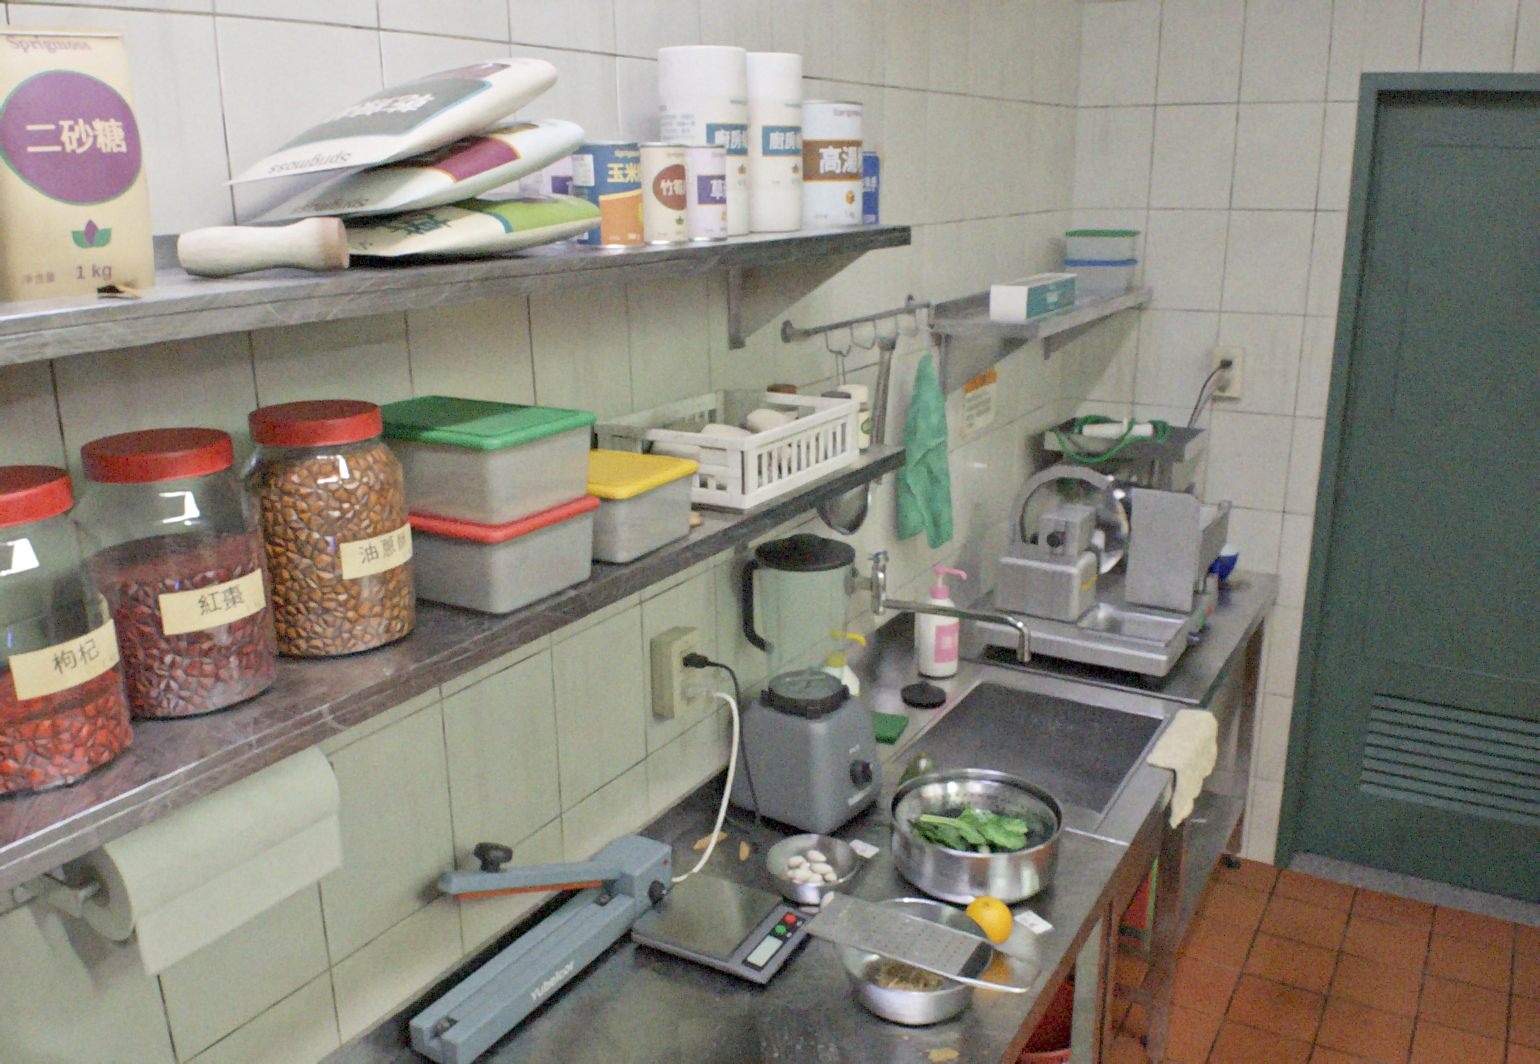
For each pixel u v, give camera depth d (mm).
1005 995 1640
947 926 1655
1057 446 3230
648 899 1800
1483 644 3218
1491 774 3294
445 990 1594
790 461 1774
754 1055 1519
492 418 1286
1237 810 3388
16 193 861
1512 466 3085
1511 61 2778
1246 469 3303
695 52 1547
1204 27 3091
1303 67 3003
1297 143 3052
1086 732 2549
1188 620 2779
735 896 1805
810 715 2014
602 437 1683
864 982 1558
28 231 871
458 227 1159
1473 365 3074
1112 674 2667
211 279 1013
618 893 1790
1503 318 3015
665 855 1824
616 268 1298
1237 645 2844
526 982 1594
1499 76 2793
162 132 1127
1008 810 1999
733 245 1483
